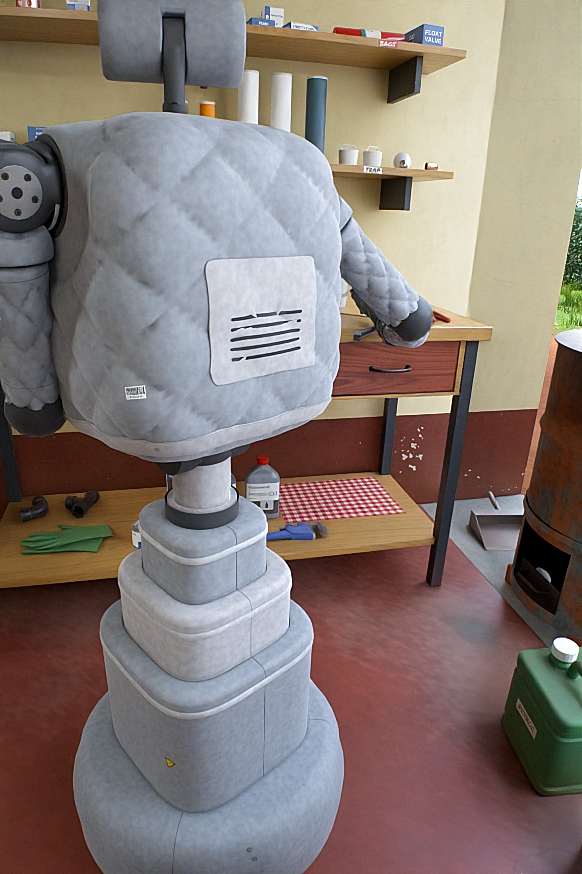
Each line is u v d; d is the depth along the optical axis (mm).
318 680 1547
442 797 1231
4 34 1509
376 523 1981
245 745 1003
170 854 954
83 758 1107
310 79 1666
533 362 2384
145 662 975
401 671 1586
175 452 740
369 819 1181
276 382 802
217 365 723
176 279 660
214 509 945
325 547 1829
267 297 753
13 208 652
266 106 1798
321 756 1126
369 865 1091
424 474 2465
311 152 774
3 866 1053
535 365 2392
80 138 653
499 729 1406
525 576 1807
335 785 1129
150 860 956
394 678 1561
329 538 1881
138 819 987
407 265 2102
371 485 2252
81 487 2130
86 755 1110
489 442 2483
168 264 648
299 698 1088
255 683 967
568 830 1159
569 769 1196
